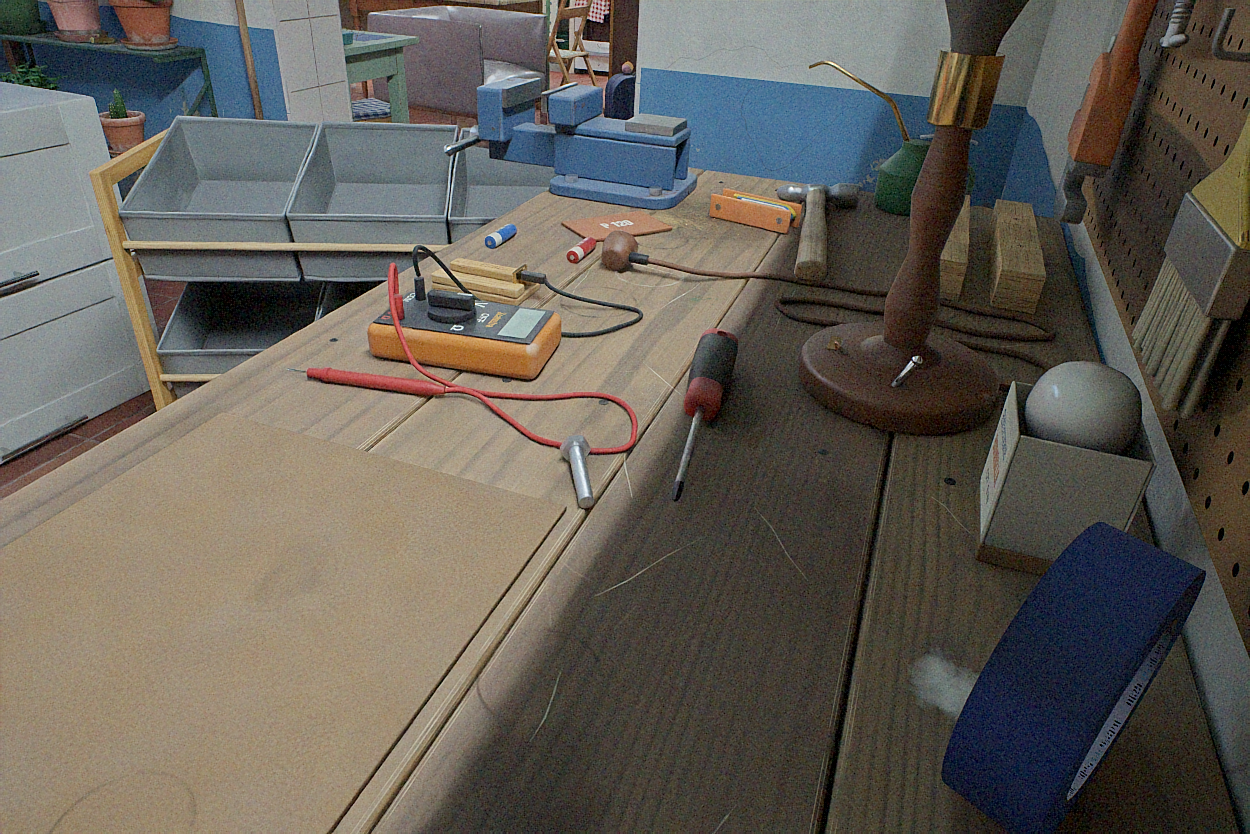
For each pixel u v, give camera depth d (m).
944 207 0.556
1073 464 0.421
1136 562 0.285
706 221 0.993
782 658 0.398
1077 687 0.263
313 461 0.516
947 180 0.549
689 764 0.345
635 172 1.044
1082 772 0.325
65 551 0.434
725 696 0.376
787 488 0.520
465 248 0.872
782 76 2.015
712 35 2.028
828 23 1.926
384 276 1.496
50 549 0.435
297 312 1.796
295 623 0.398
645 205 1.018
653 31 2.074
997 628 0.422
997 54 0.516
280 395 0.592
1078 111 0.719
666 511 0.494
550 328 0.646
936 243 0.574
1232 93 0.476
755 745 0.354
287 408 0.577
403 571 0.433
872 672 0.393
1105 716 0.265
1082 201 0.699
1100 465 0.416
